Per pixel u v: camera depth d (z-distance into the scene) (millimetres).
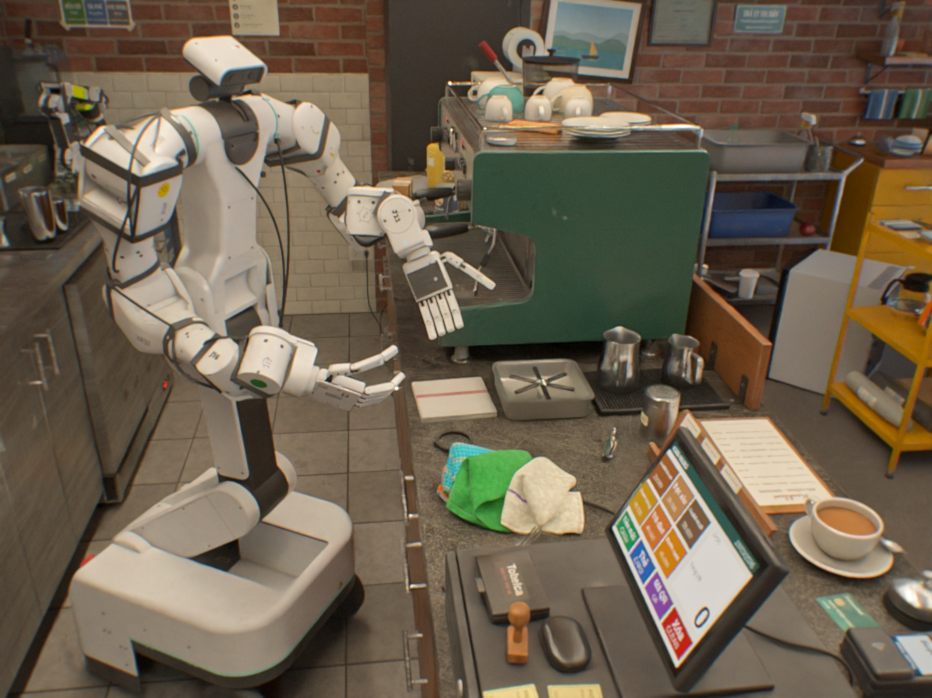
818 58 4113
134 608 1884
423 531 1258
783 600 980
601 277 1705
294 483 2002
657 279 1724
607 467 1430
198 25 3670
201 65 1450
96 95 3107
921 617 1081
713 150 3846
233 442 1823
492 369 1767
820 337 3530
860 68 4166
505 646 905
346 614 2308
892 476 3037
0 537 1939
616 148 1624
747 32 4005
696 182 1641
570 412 1574
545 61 2470
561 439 1511
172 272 1567
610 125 1730
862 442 3271
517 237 1986
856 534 1189
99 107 3173
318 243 4183
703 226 3885
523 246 1916
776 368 3707
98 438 2635
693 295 1879
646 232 1674
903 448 2990
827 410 3504
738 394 1661
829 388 3406
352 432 3260
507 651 885
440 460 1439
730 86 4116
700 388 1687
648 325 1770
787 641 913
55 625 2288
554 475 1342
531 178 1592
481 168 1570
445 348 1859
